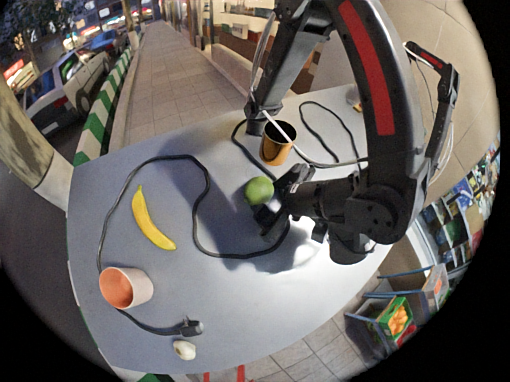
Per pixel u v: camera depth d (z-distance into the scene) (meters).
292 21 0.148
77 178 0.326
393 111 0.074
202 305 0.176
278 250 0.255
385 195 0.082
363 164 0.389
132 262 0.215
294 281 0.207
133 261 0.217
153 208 0.305
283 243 0.264
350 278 0.186
